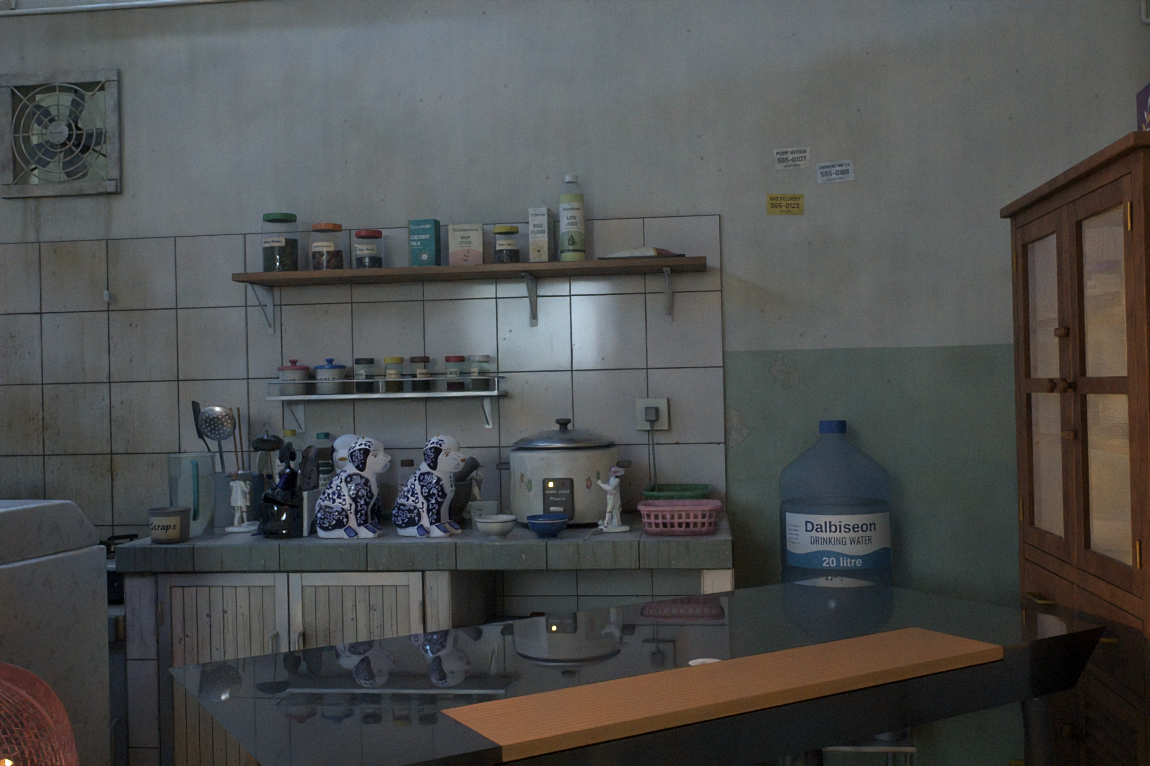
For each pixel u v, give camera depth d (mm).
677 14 3026
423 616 2529
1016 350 2459
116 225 3201
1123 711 1879
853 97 2974
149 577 2599
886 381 2962
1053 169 2916
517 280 3064
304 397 2999
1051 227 2197
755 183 3001
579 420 3044
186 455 2700
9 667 1077
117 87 3184
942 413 2945
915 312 2954
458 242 2967
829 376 2978
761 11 3001
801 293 2987
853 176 2971
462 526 2798
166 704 2590
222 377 3157
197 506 2663
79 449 3203
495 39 3081
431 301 3091
